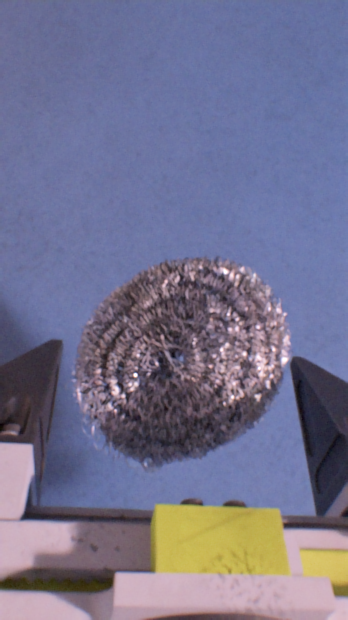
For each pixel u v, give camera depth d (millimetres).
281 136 318
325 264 289
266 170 312
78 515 139
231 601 103
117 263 304
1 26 374
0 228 321
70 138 336
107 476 267
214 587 104
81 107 343
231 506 120
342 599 117
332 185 304
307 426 188
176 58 347
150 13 362
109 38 359
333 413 169
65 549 116
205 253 300
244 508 118
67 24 367
